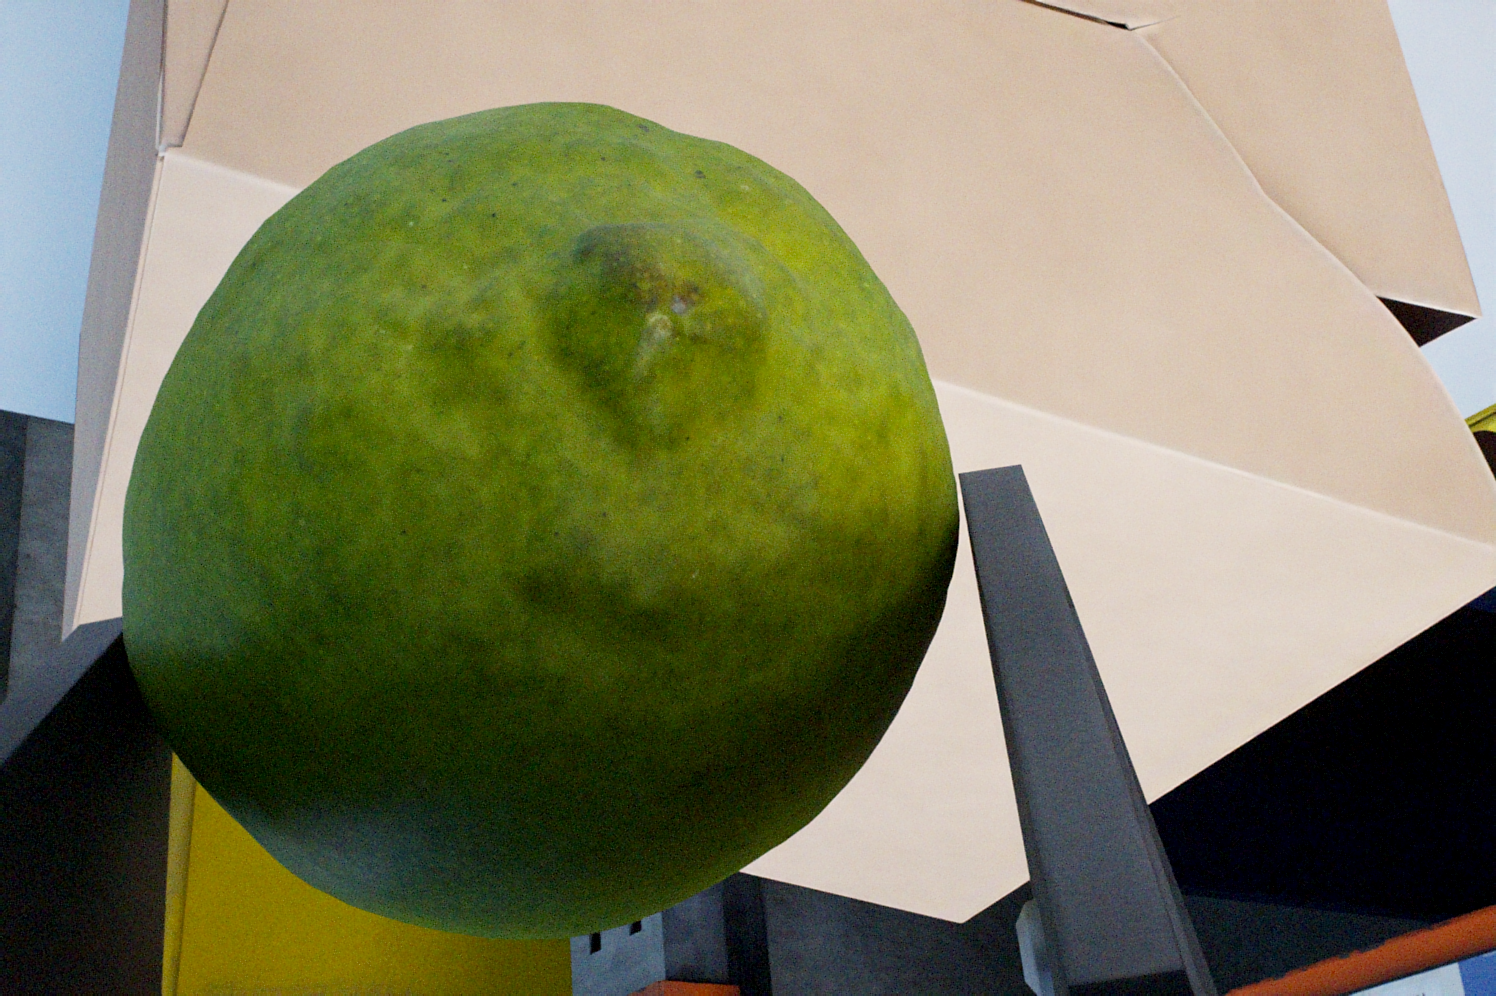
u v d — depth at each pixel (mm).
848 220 348
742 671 130
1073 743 106
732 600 128
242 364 130
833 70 362
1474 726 1420
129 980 146
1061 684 114
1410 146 404
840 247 139
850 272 139
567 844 133
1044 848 96
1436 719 1434
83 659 150
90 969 140
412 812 131
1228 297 367
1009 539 138
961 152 363
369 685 127
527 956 1552
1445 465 370
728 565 128
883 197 353
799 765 138
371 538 124
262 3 328
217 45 322
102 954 142
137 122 376
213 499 130
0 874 129
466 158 133
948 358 343
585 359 123
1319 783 1349
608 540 124
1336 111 402
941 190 358
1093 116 376
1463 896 1391
